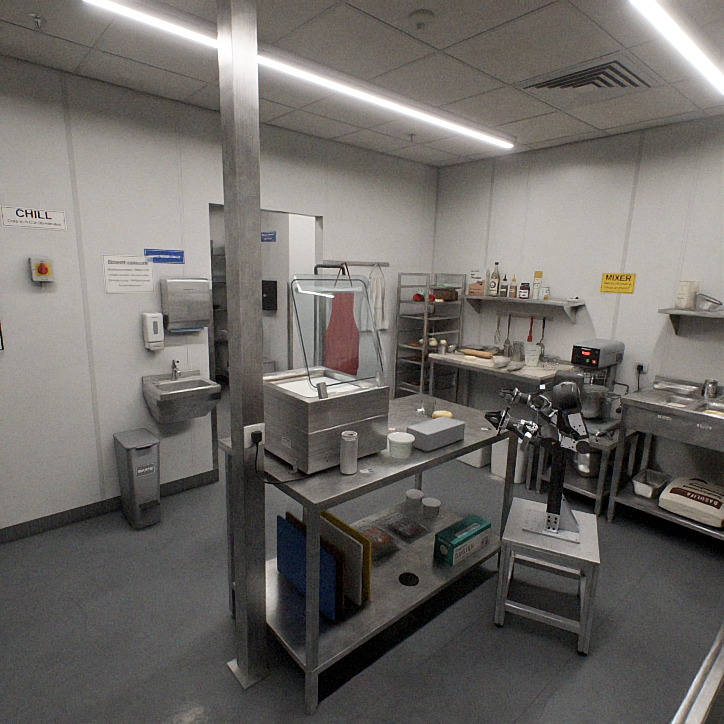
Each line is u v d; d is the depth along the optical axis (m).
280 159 3.585
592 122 3.234
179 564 2.671
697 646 2.205
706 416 2.738
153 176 3.022
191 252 3.261
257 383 1.727
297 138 3.650
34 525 2.919
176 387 3.248
